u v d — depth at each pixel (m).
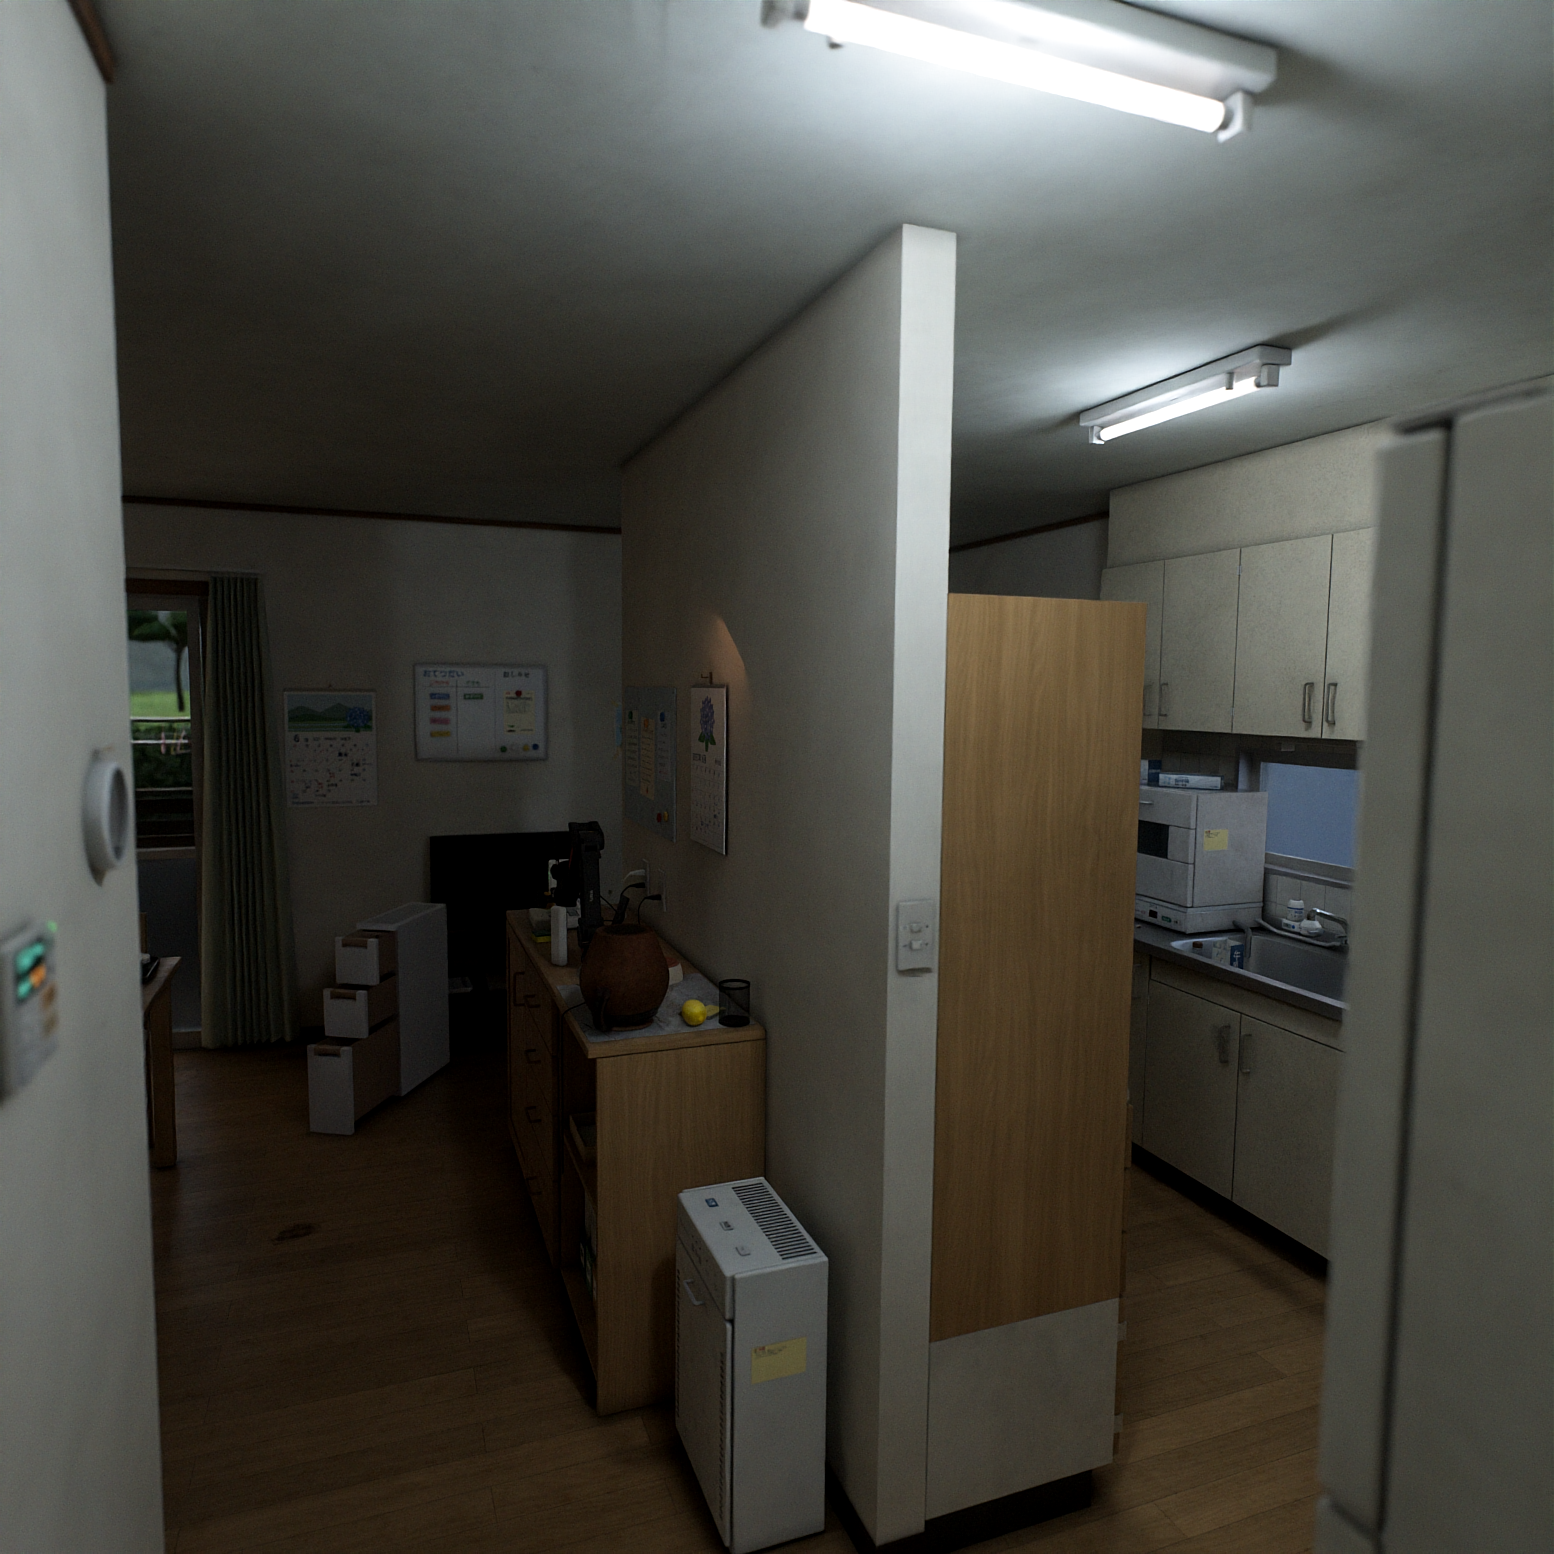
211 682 4.762
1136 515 4.176
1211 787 4.003
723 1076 2.577
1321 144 1.586
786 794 2.456
